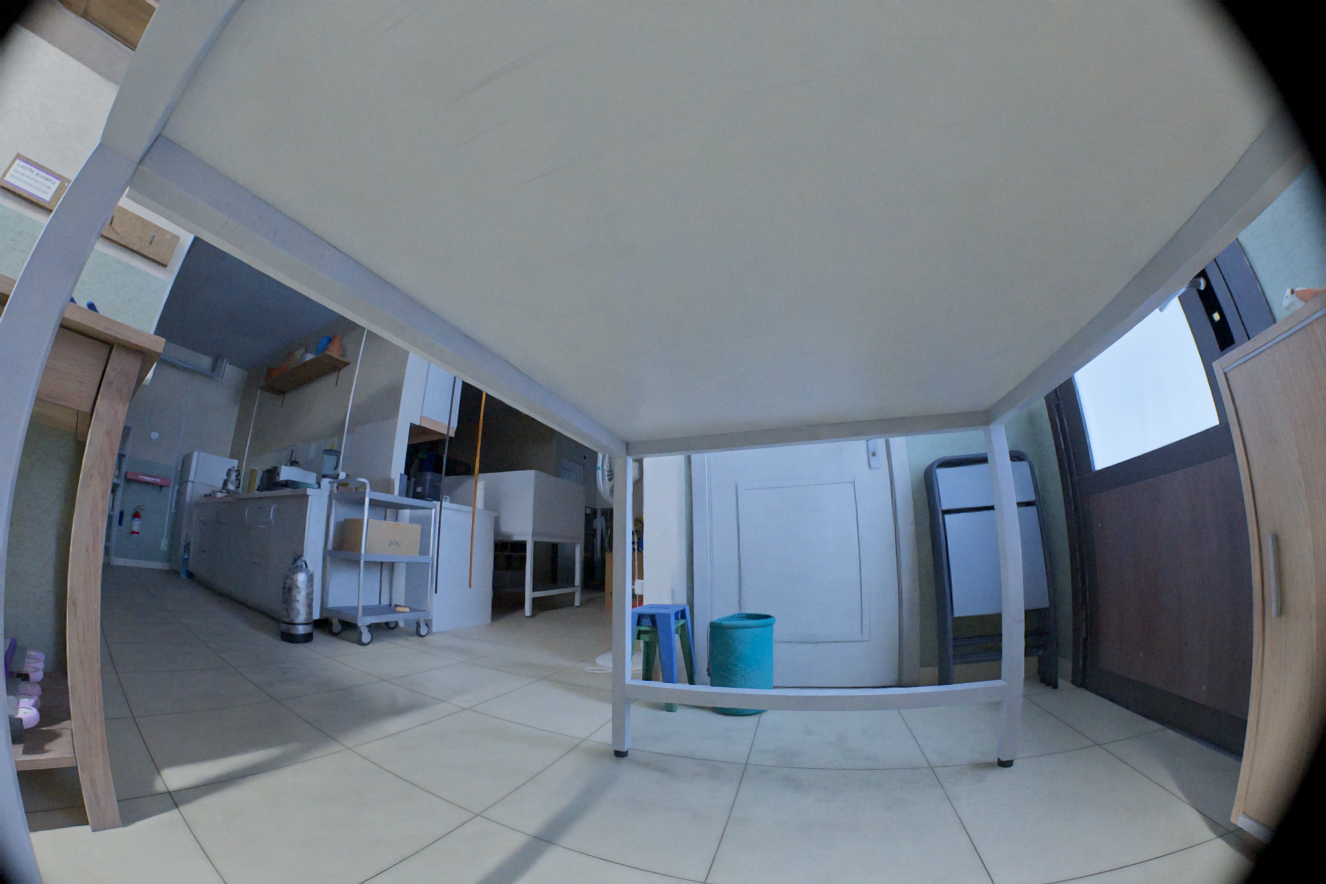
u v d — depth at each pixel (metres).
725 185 0.335
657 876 0.533
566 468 6.837
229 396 4.412
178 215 0.256
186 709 0.790
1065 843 0.352
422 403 3.083
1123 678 0.708
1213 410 0.455
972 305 0.467
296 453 3.451
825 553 1.606
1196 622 0.470
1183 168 0.161
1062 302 0.416
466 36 0.196
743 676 1.307
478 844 0.593
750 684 1.298
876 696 0.823
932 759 0.792
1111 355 0.815
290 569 1.870
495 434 6.943
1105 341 0.418
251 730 0.816
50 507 0.526
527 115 0.265
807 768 0.878
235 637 1.642
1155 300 0.301
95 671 0.355
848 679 1.455
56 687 0.401
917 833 0.534
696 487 1.867
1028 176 0.253
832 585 1.567
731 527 1.783
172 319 2.868
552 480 4.032
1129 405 0.762
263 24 0.146
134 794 0.384
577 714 1.328
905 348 0.607
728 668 1.336
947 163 0.269
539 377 0.760
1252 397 0.242
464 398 6.024
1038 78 0.165
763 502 1.752
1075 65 0.141
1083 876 0.268
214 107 0.190
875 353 0.632
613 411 0.945
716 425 1.039
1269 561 0.208
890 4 0.157
